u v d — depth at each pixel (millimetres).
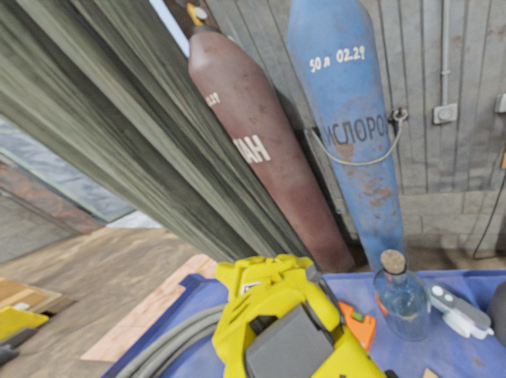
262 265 143
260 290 120
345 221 1104
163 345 294
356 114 414
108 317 1084
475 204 820
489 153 667
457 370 217
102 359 848
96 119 477
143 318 1020
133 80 485
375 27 524
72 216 2507
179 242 1810
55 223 2614
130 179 622
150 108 498
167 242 1864
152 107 508
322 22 322
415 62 554
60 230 2658
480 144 661
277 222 820
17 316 1043
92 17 379
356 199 587
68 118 445
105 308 1159
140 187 642
